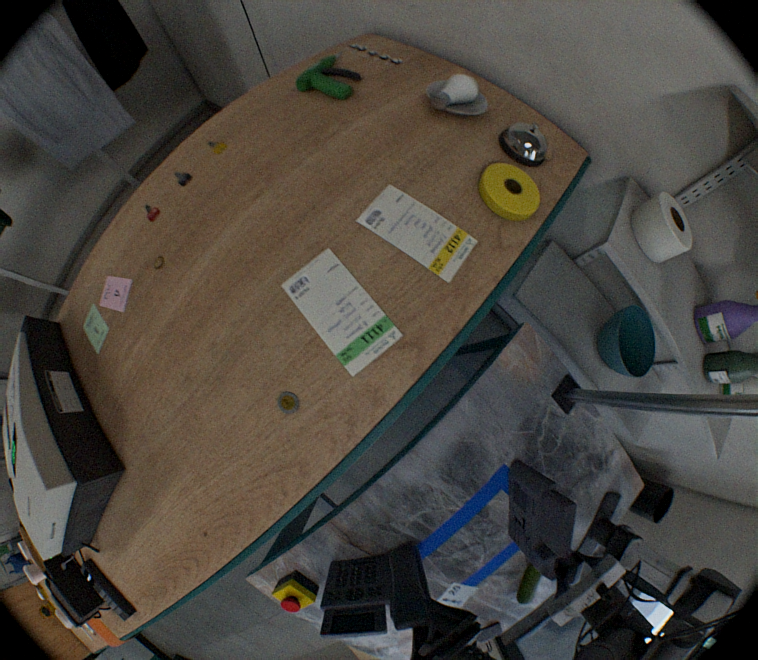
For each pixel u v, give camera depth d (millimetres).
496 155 343
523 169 340
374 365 302
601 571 137
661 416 646
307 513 766
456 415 463
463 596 402
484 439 456
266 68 701
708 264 253
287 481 284
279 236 324
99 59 307
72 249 1259
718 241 205
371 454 1161
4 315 761
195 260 322
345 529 434
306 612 398
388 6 313
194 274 319
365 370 301
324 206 329
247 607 1005
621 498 422
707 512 396
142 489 276
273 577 413
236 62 793
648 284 277
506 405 464
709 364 239
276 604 1019
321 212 328
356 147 343
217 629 946
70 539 170
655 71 114
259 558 1072
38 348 226
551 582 396
